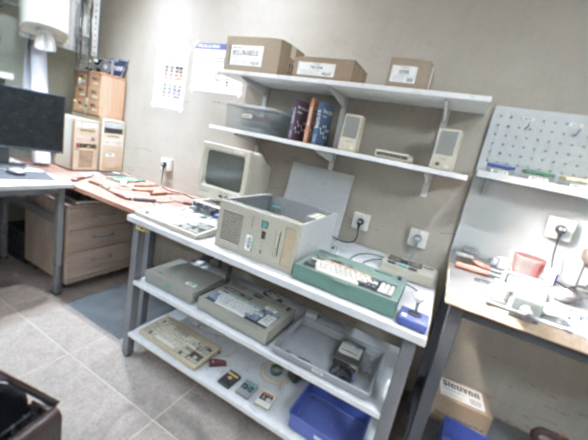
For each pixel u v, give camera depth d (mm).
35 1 1858
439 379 1032
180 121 2205
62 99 1974
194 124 2150
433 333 1501
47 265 2061
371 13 1564
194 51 2090
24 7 1870
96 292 2074
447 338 1009
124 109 2457
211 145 1636
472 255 1336
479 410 1301
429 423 1339
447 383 1427
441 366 1026
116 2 2383
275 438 1322
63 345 1589
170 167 2262
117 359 1569
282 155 1866
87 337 1674
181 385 1491
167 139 2279
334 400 1346
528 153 1314
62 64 2424
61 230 1900
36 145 1962
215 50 2011
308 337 1319
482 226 1415
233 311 1296
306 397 1353
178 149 2239
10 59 2154
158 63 2246
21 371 1398
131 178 2310
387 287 1048
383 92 1347
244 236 1222
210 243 1298
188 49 2110
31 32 2013
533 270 1174
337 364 1159
